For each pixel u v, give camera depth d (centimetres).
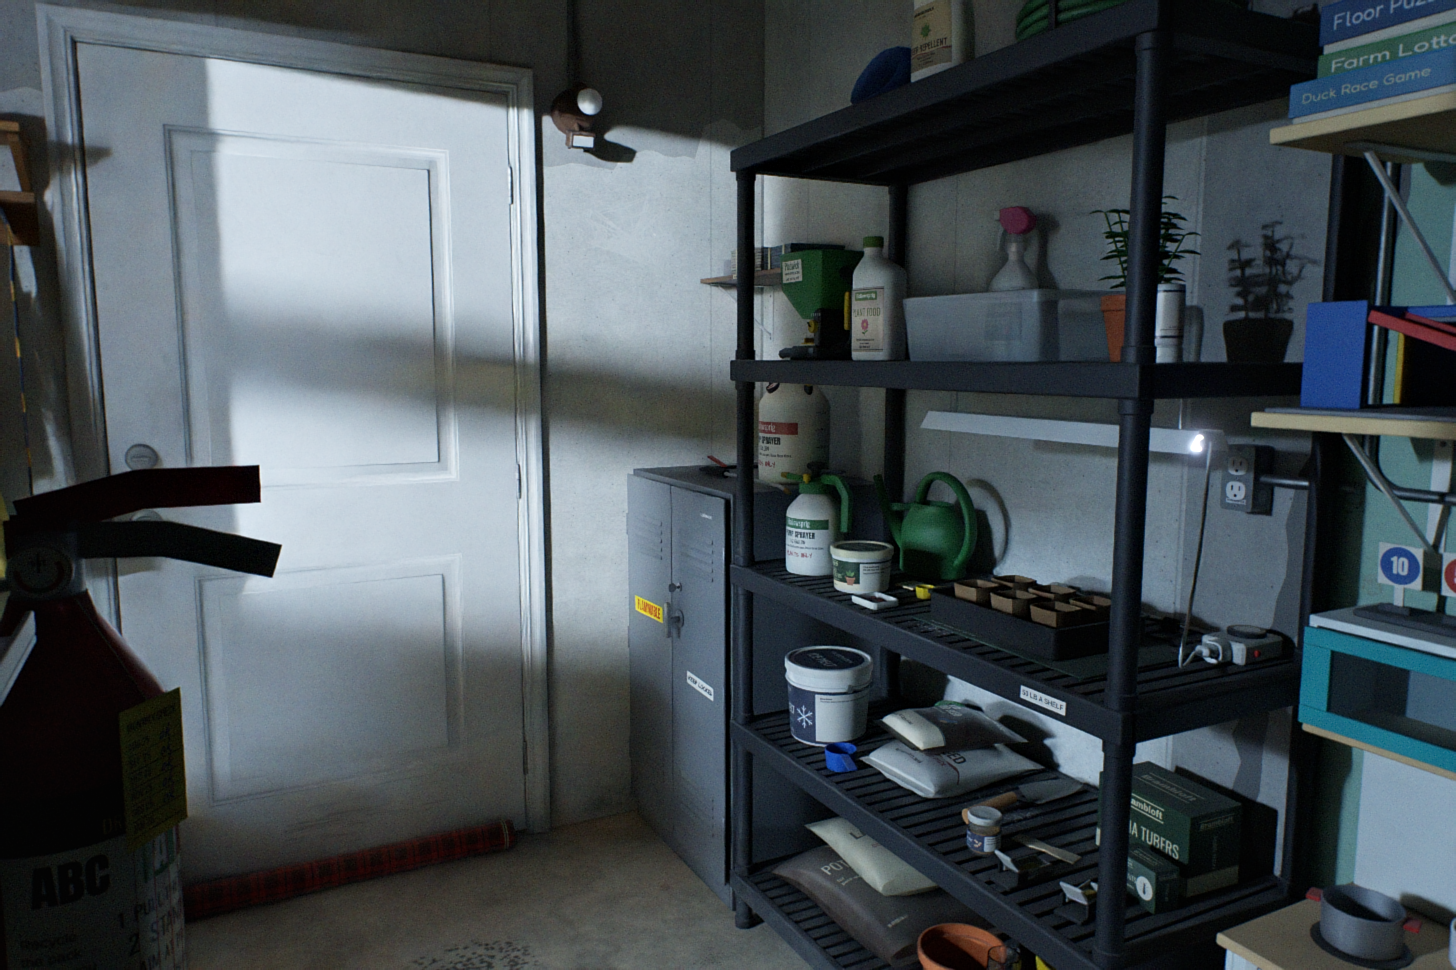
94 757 52.5
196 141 229.5
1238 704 143.2
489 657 272.8
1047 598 170.4
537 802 282.7
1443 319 121.4
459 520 265.0
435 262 256.0
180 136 228.1
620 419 282.5
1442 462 138.4
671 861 268.2
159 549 57.0
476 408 263.9
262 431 241.5
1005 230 197.5
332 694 255.5
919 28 161.6
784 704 244.3
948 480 210.8
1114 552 133.2
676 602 257.4
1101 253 188.0
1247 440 164.1
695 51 280.7
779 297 291.0
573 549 280.4
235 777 247.2
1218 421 168.6
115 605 230.8
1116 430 150.9
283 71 234.9
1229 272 165.3
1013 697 150.2
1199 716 139.6
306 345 243.8
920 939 184.6
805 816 250.9
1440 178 136.9
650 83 275.8
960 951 189.0
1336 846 155.0
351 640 256.1
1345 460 150.3
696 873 261.1
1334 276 145.7
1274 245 158.2
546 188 265.9
